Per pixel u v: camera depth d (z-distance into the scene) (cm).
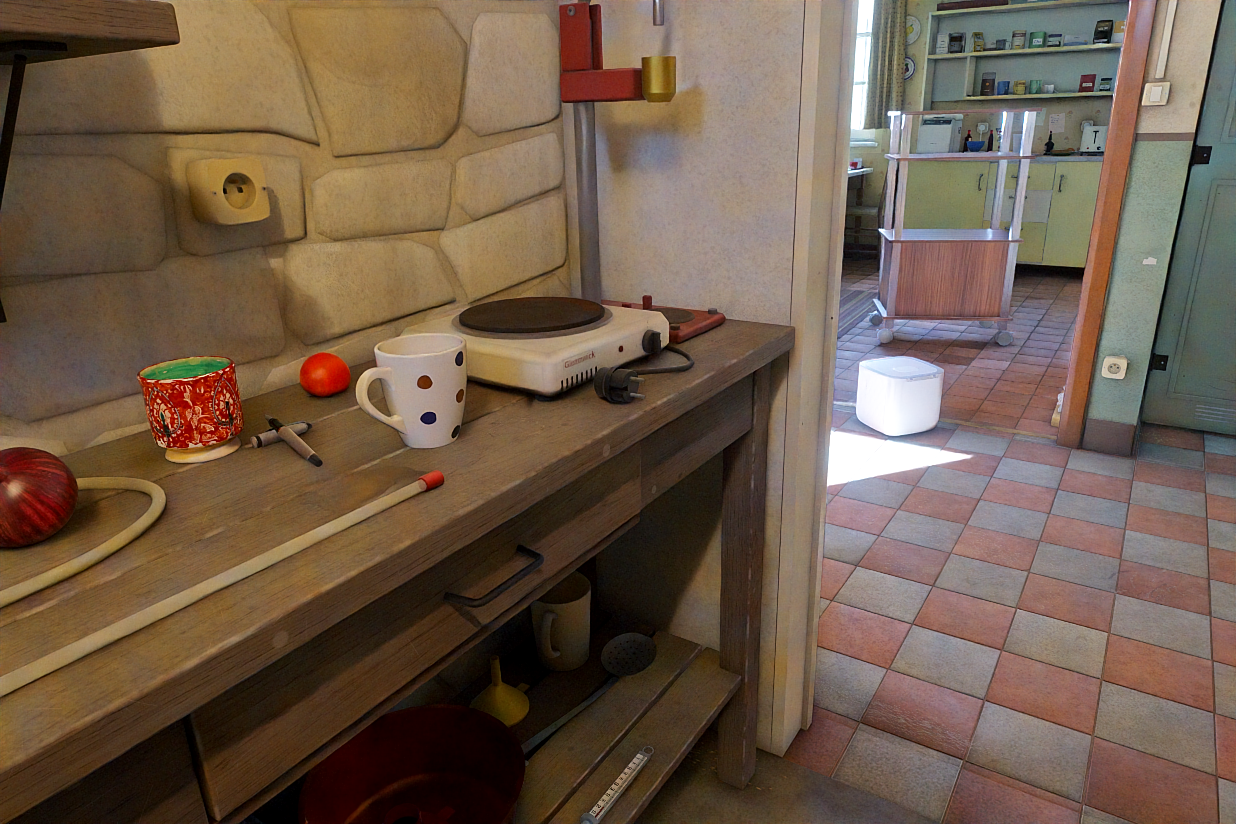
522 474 74.3
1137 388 280.9
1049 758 154.8
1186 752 155.4
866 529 242.2
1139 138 259.8
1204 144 282.2
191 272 90.6
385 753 117.2
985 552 227.8
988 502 257.0
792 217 123.9
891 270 425.1
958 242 414.1
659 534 157.0
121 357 86.0
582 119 120.1
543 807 115.2
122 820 50.8
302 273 102.3
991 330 459.1
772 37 117.6
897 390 301.5
